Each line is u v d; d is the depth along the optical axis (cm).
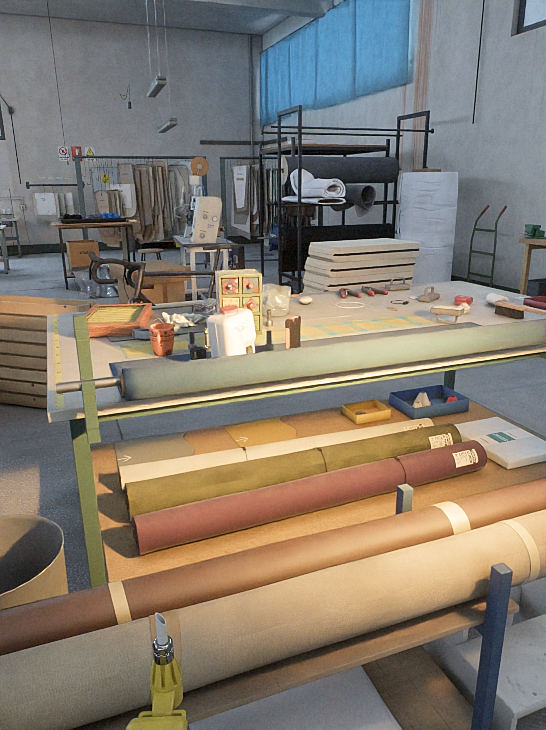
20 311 348.2
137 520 180.1
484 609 119.3
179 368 137.2
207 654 96.0
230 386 143.2
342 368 152.9
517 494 141.6
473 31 668.3
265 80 1249.4
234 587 113.8
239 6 916.8
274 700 139.3
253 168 933.7
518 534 122.3
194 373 137.8
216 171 1317.5
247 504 190.9
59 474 284.1
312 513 205.0
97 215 807.6
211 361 140.6
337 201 665.1
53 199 1182.4
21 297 366.1
